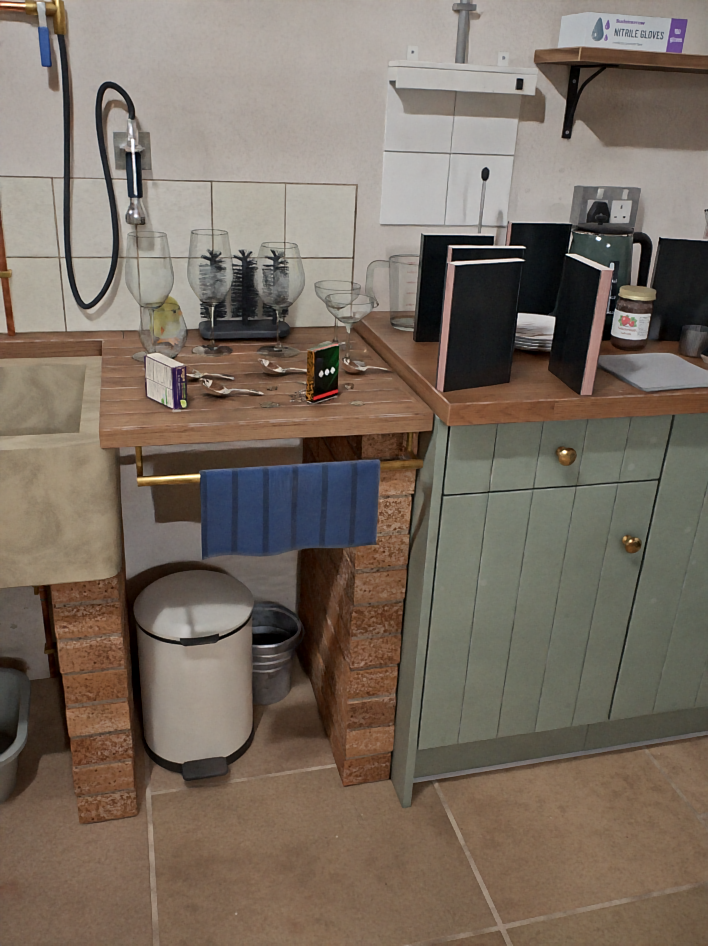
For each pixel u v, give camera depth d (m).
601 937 1.500
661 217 1.990
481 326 1.381
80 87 1.577
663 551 1.642
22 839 1.634
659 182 1.952
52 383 1.668
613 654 1.722
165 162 1.667
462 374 1.400
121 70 1.583
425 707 1.650
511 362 1.444
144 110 1.620
